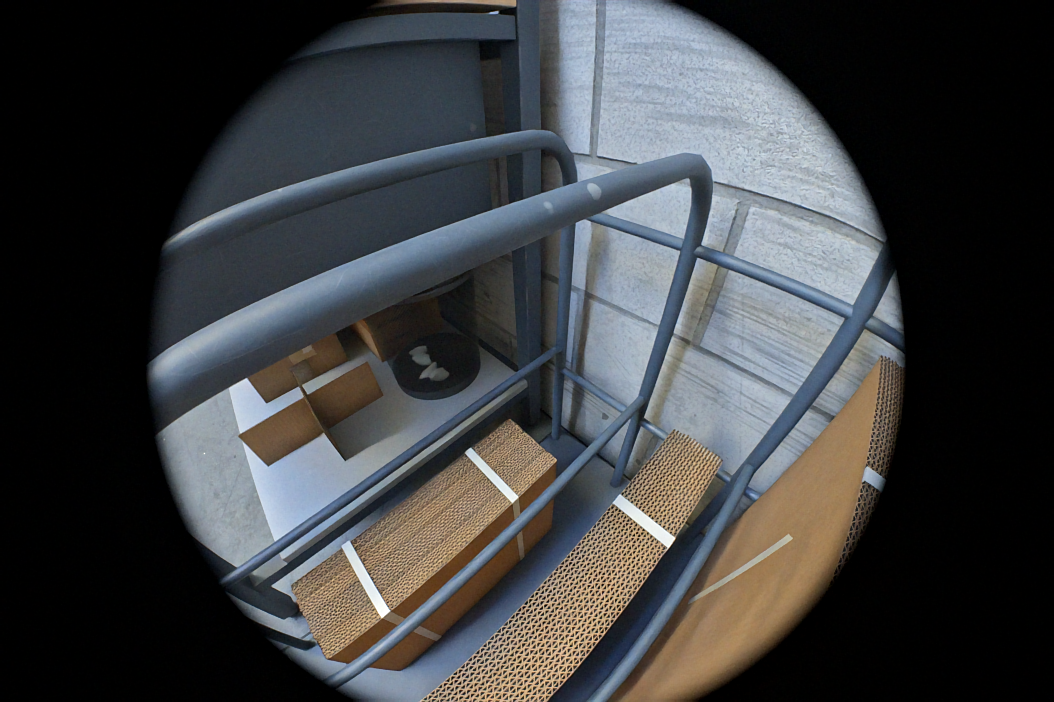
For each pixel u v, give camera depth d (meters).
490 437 0.538
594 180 0.193
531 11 0.359
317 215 0.371
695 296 0.461
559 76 0.435
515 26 0.364
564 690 0.477
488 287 0.860
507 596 0.594
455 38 0.328
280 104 0.285
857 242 0.286
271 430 0.609
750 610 0.211
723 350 0.466
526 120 0.445
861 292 0.258
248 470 0.843
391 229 0.447
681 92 0.339
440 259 0.135
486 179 0.515
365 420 0.725
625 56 0.359
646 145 0.403
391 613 0.359
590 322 0.645
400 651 0.445
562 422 0.922
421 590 0.386
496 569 0.561
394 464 0.460
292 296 0.106
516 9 0.349
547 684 0.216
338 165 0.360
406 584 0.378
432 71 0.376
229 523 0.725
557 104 0.462
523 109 0.432
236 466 0.850
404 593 0.370
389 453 0.662
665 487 0.331
